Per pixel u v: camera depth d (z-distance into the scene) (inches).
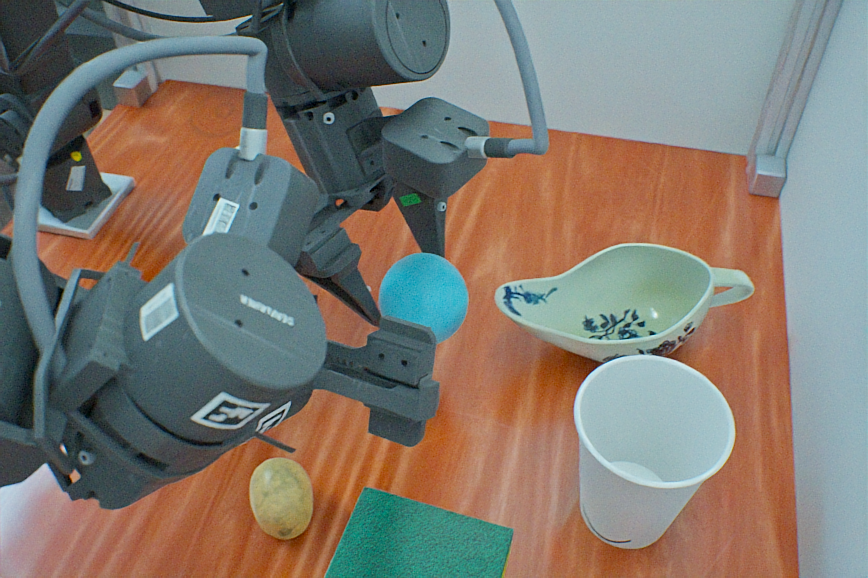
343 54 15.49
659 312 24.57
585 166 30.57
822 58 26.05
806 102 27.33
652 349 21.78
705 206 28.84
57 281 11.81
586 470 18.38
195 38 11.79
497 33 29.81
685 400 18.98
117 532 20.53
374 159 18.27
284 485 19.34
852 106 21.74
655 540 19.90
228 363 9.62
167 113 33.69
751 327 24.85
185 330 9.59
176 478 11.27
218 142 32.16
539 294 23.46
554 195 29.43
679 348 24.34
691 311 21.78
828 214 22.38
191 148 31.93
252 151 13.25
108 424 11.33
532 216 28.65
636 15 27.90
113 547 20.24
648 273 24.47
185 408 10.13
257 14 15.56
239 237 11.06
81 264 27.46
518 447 22.06
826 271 21.64
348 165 18.12
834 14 24.91
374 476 21.54
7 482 10.62
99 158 31.63
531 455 21.88
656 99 30.08
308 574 19.67
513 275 26.64
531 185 29.85
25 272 9.87
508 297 22.63
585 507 19.84
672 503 17.57
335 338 24.92
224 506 21.00
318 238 17.86
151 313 9.95
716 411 18.07
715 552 19.82
